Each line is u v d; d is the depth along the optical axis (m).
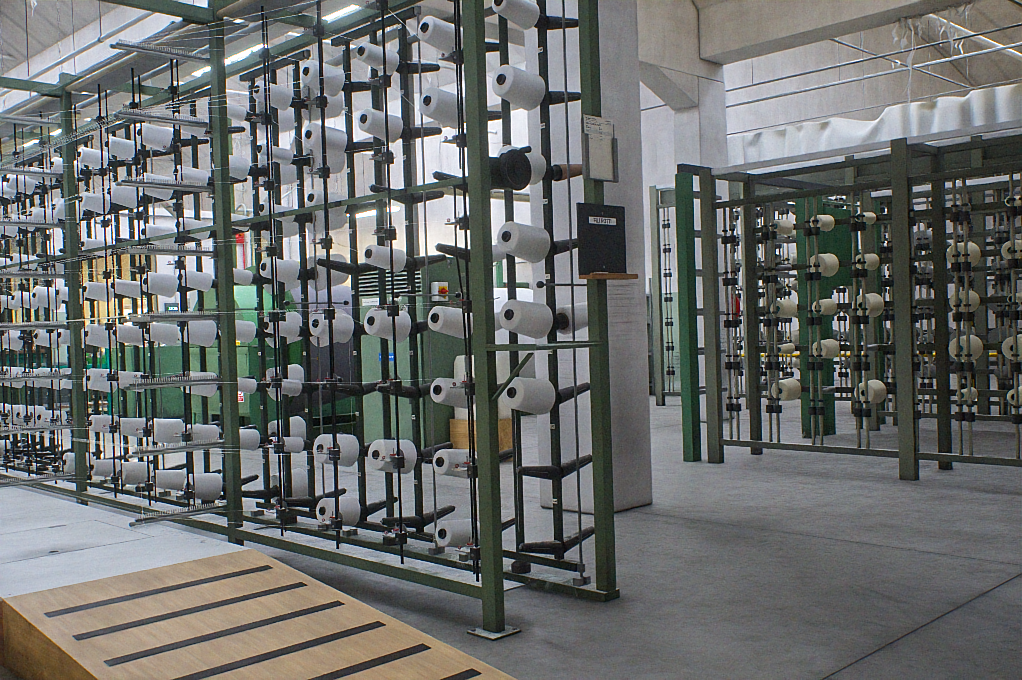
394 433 7.251
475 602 3.454
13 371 7.158
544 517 4.937
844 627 3.047
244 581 3.173
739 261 10.800
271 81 4.821
